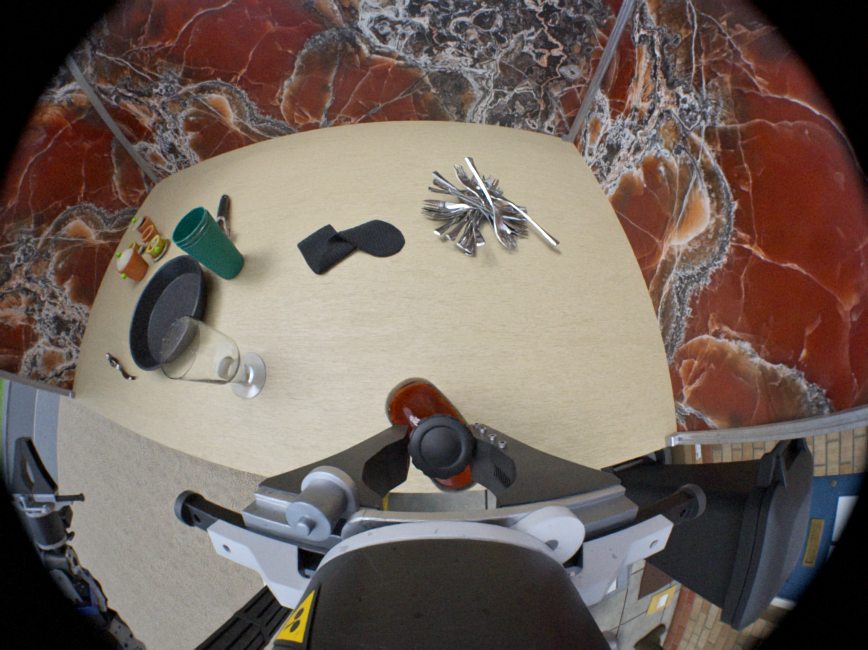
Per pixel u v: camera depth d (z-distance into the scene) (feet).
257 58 0.998
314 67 1.231
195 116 1.245
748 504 0.667
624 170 1.337
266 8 0.626
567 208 1.504
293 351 1.093
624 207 1.431
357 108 1.680
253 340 1.100
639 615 1.940
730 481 1.100
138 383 0.944
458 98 1.638
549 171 1.653
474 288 1.240
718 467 1.516
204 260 0.977
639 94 0.925
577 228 1.440
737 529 0.675
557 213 1.476
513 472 0.275
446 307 1.199
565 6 0.718
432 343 1.135
